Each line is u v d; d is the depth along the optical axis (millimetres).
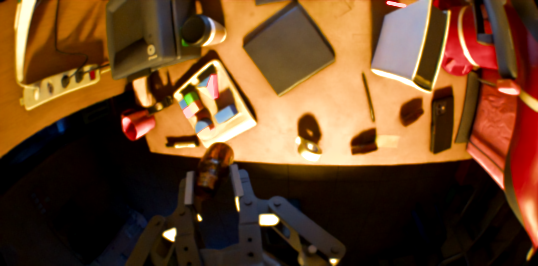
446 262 595
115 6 241
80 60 294
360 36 315
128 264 61
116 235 1922
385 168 1226
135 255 67
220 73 403
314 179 1400
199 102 433
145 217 2564
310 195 1475
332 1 299
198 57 392
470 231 674
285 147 454
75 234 1140
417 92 323
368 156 414
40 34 129
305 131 426
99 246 1426
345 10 300
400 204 1324
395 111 355
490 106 201
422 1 142
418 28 161
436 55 156
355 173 1301
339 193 1406
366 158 417
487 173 553
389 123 369
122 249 2139
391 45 245
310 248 81
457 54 214
